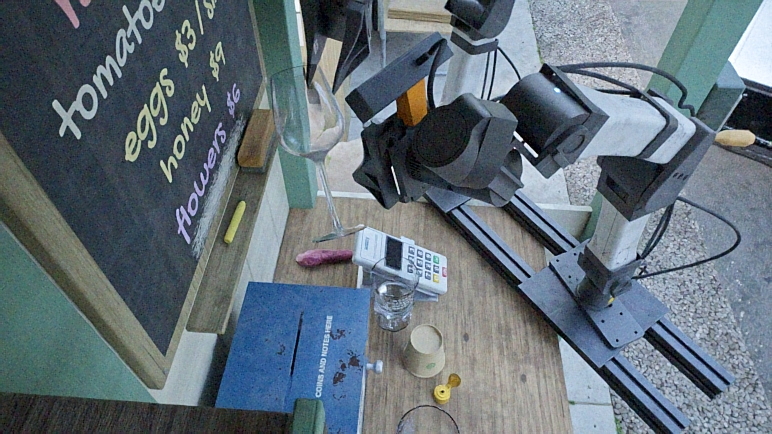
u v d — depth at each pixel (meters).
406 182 0.558
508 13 0.891
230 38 0.679
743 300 2.117
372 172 0.598
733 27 0.780
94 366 0.347
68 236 0.372
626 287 0.882
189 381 0.655
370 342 0.968
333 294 0.768
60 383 0.312
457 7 0.907
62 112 0.357
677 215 2.397
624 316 0.946
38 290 0.288
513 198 1.143
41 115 0.337
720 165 2.606
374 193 0.612
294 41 0.880
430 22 2.829
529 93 0.480
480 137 0.439
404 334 0.979
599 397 1.858
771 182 2.536
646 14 3.503
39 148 0.337
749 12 0.761
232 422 0.233
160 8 0.487
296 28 0.890
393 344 0.966
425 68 0.511
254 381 0.684
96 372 0.350
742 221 2.379
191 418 0.234
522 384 0.921
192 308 0.603
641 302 0.976
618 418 1.813
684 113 0.905
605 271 0.830
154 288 0.508
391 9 2.809
